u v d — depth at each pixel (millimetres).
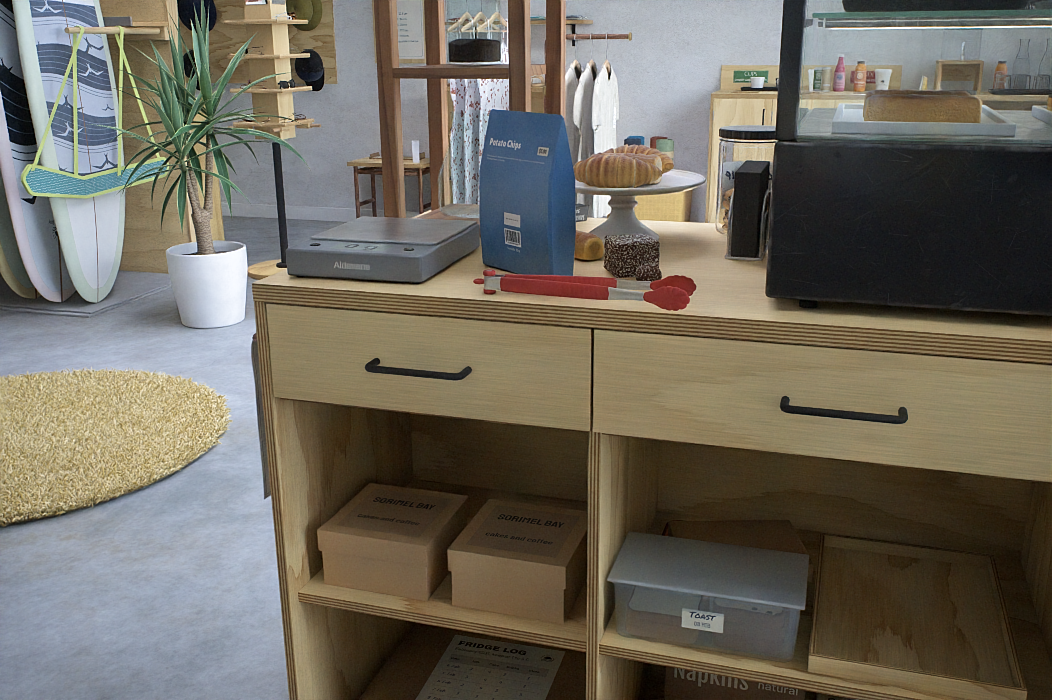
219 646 2134
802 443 1208
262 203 7197
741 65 5936
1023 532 1607
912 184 1131
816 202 1168
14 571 2442
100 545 2564
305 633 1573
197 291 4388
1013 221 1110
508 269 1424
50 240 4724
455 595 1490
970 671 1322
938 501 1635
